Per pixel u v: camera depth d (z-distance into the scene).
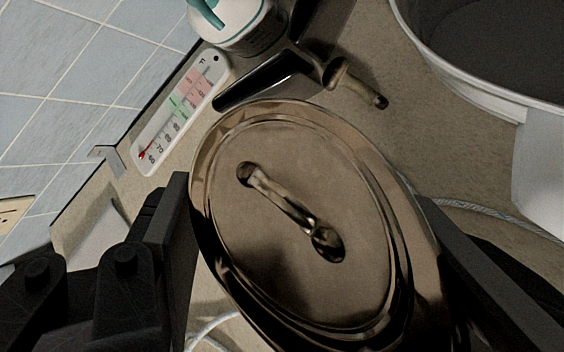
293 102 0.102
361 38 0.395
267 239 0.090
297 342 0.085
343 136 0.094
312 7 0.371
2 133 0.406
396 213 0.086
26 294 0.077
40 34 0.352
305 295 0.085
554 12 0.331
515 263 0.091
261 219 0.092
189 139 0.482
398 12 0.207
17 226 0.539
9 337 0.070
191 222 0.101
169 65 0.511
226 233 0.094
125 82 0.478
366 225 0.085
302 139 0.096
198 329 0.416
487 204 0.322
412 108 0.354
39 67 0.377
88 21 0.377
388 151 0.355
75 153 0.511
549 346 0.073
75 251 0.528
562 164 0.181
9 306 0.075
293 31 0.346
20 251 0.588
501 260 0.091
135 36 0.434
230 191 0.098
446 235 0.088
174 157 0.487
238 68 0.468
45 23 0.348
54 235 0.575
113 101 0.488
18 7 0.321
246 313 0.089
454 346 0.080
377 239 0.084
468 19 0.349
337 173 0.090
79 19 0.368
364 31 0.395
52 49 0.372
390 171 0.089
